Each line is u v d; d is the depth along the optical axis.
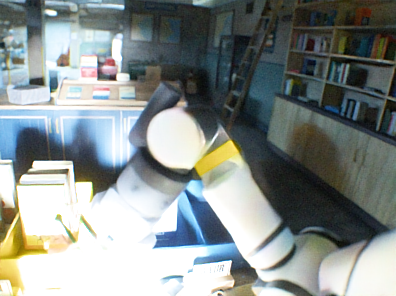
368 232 2.291
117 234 0.396
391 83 2.241
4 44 11.252
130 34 7.659
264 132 5.055
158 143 0.314
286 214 2.501
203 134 0.304
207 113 0.364
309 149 3.273
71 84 2.451
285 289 0.302
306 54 3.833
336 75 2.952
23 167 2.338
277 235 0.335
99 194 0.423
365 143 2.432
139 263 0.697
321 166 3.061
